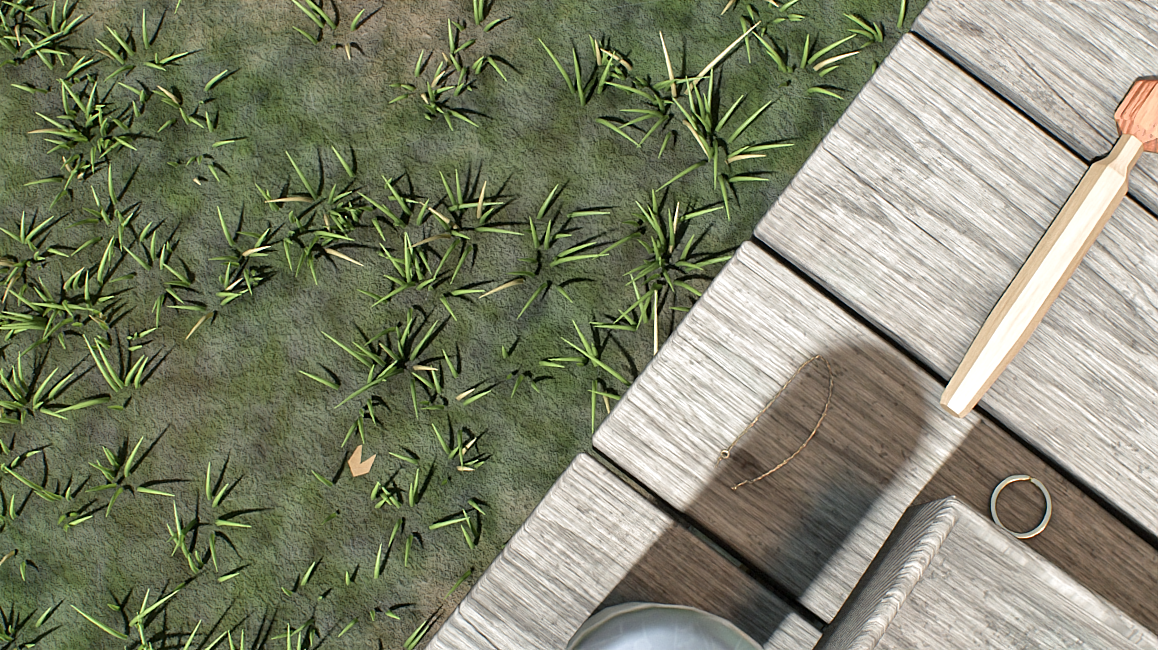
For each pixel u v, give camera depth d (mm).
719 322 721
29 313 1475
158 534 1435
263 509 1439
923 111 740
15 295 1448
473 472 1444
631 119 1509
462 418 1454
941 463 709
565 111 1511
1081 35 749
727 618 696
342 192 1495
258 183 1498
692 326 721
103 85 1519
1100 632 635
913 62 745
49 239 1489
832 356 718
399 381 1461
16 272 1483
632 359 1465
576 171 1499
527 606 698
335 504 1440
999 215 731
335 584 1426
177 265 1483
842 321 721
